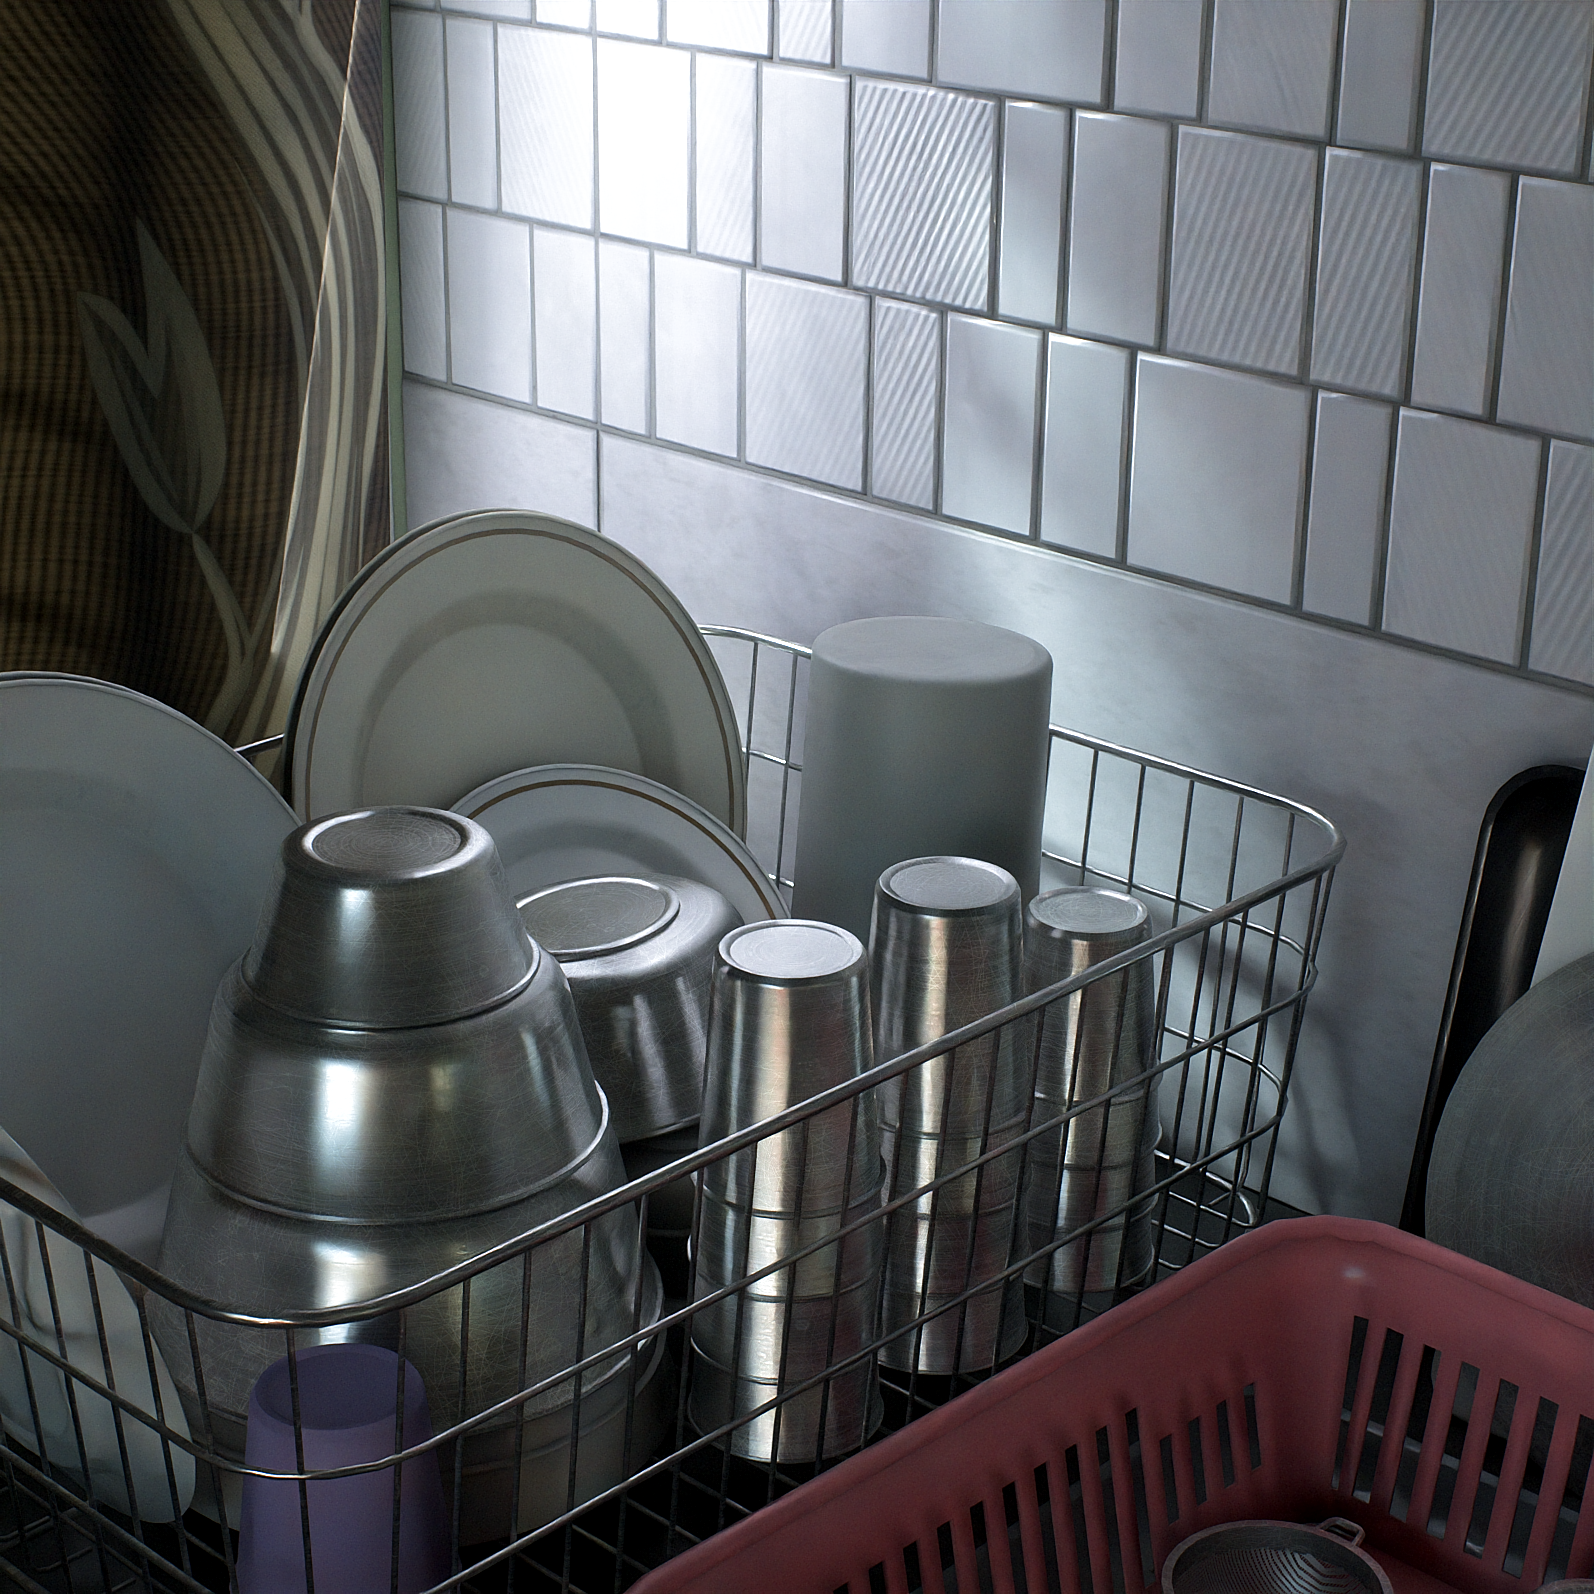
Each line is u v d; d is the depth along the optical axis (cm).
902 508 147.7
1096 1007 124.2
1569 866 122.6
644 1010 125.1
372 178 150.2
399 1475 96.2
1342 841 127.8
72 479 149.3
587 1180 113.6
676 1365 128.7
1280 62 126.4
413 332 169.6
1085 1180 126.6
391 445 172.2
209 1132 112.0
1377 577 129.7
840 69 143.2
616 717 150.1
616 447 160.4
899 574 148.7
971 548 145.0
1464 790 129.2
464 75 161.1
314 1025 109.3
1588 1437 120.2
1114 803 142.9
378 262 151.8
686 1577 94.8
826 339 148.0
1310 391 129.6
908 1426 102.2
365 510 154.5
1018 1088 119.9
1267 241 129.1
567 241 159.0
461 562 142.0
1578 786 123.9
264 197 143.5
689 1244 117.3
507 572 144.1
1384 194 124.5
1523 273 121.1
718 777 152.5
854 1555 100.0
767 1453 116.3
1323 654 132.5
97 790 128.4
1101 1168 126.2
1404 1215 130.3
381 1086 108.4
